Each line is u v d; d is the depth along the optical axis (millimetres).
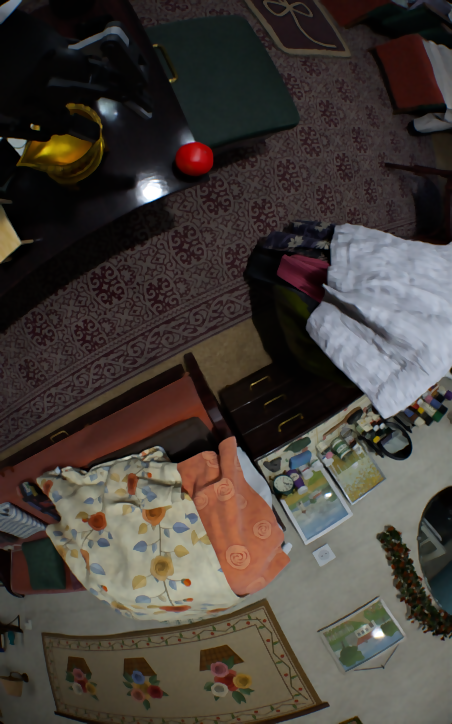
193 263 992
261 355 1378
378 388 472
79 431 977
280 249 798
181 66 297
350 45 465
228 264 1046
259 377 1282
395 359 455
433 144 940
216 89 359
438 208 1254
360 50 484
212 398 888
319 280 628
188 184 356
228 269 1058
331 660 431
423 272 440
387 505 891
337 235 635
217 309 1141
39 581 758
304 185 944
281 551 573
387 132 849
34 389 992
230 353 1300
